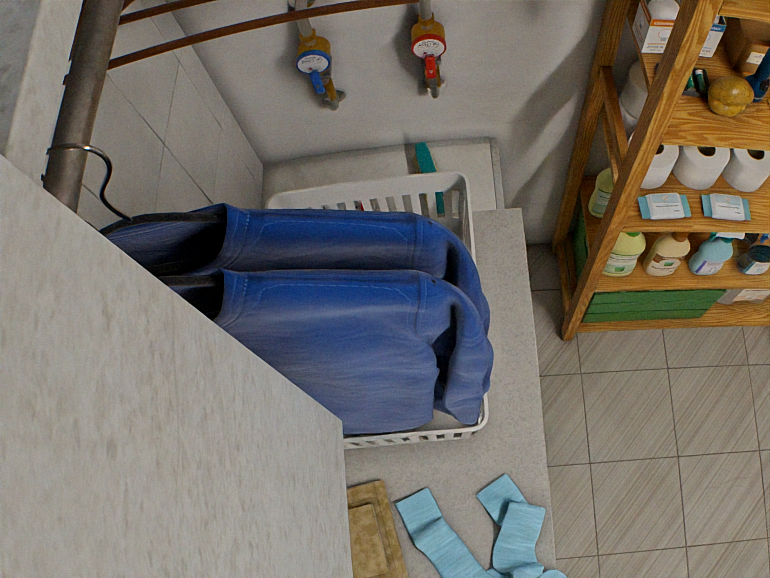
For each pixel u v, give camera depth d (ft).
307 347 1.703
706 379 7.117
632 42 3.698
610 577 6.986
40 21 0.583
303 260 1.542
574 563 6.994
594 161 5.400
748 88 2.933
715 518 7.026
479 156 4.891
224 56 3.401
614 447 7.067
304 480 1.739
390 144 4.887
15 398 0.556
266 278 1.313
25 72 0.574
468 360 1.963
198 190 3.583
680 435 7.078
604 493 7.038
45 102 0.624
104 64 0.968
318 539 1.838
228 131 4.035
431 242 1.508
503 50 3.783
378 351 1.796
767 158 4.034
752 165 4.028
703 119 3.150
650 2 2.861
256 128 4.342
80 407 0.690
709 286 5.573
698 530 7.018
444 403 2.579
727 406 7.101
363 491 4.021
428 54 3.454
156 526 0.880
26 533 0.568
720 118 3.152
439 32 3.325
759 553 7.006
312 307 1.413
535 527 3.963
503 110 4.538
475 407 2.756
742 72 3.177
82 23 0.940
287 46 3.448
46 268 0.602
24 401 0.573
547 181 5.747
